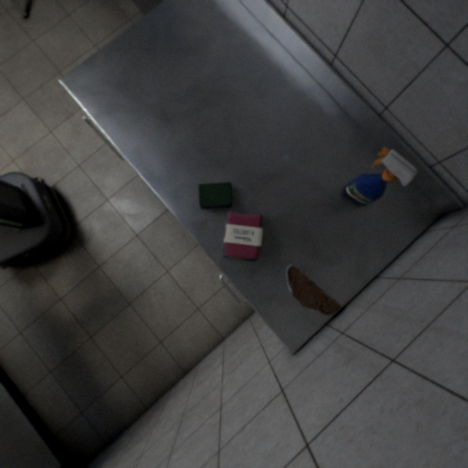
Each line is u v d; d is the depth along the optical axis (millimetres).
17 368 1579
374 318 599
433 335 431
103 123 806
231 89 824
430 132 664
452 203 737
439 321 447
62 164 1719
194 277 1650
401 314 539
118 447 1330
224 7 854
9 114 1752
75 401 1562
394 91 665
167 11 850
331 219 782
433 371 376
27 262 1556
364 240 776
